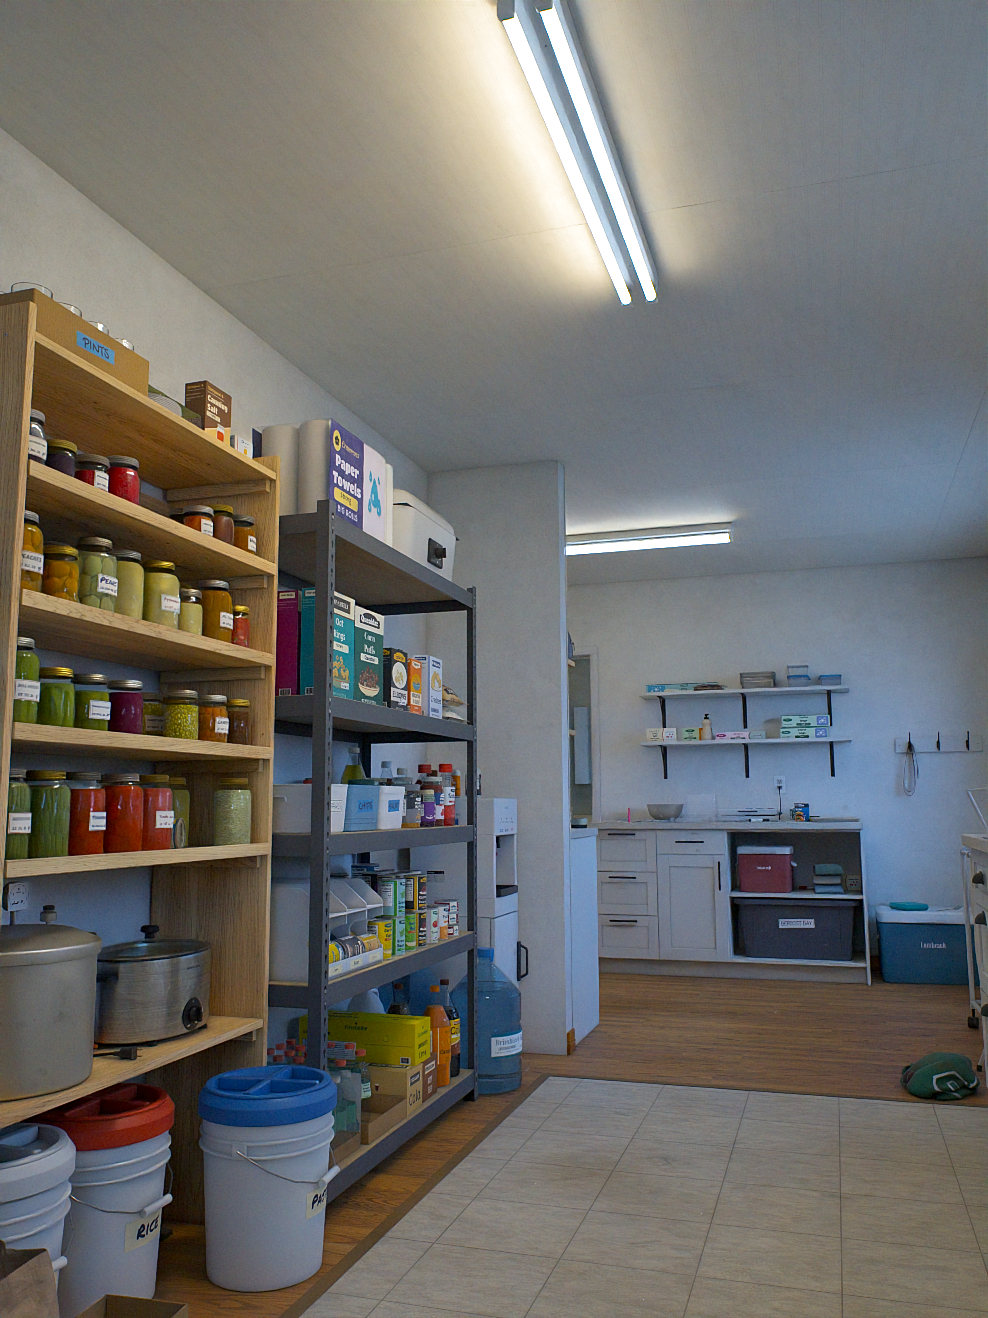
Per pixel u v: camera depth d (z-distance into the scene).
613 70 2.201
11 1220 1.831
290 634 2.857
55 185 2.539
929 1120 3.411
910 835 6.509
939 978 5.960
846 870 6.567
